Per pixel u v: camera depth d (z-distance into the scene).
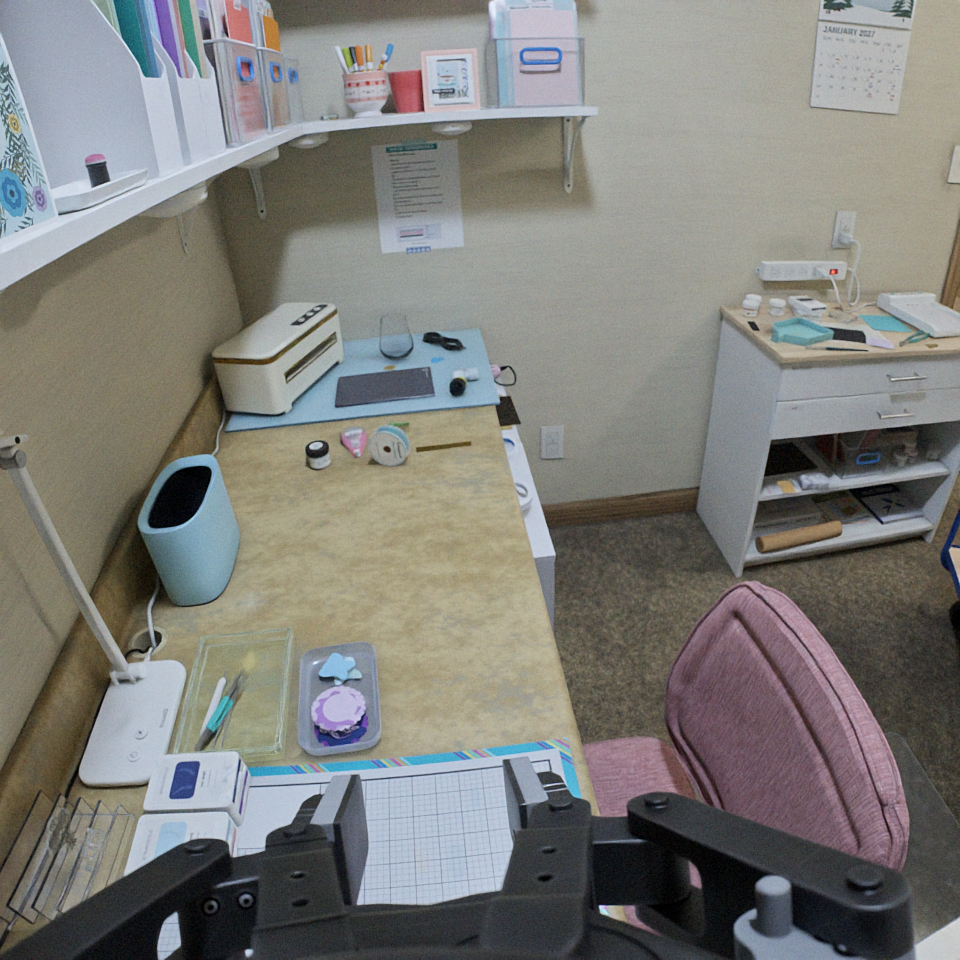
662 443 2.085
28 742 0.594
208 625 0.864
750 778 0.749
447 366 1.568
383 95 1.281
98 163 0.478
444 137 1.502
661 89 1.499
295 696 0.762
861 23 1.438
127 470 0.957
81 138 0.517
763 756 0.728
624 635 1.767
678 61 1.464
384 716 0.738
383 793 0.645
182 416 1.211
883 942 0.068
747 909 0.087
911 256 1.836
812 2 1.407
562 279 1.746
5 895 0.518
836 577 1.911
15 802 0.552
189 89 0.623
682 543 2.092
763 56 1.474
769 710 0.724
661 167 1.611
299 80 1.375
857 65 1.500
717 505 2.047
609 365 1.908
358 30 1.335
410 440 1.285
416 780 0.658
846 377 1.583
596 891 0.112
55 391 0.760
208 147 0.690
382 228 1.602
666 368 1.939
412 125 1.475
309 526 1.057
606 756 1.007
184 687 0.769
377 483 1.159
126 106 0.511
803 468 1.890
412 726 0.726
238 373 1.328
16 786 0.558
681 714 0.907
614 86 1.484
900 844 0.493
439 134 1.497
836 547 2.006
